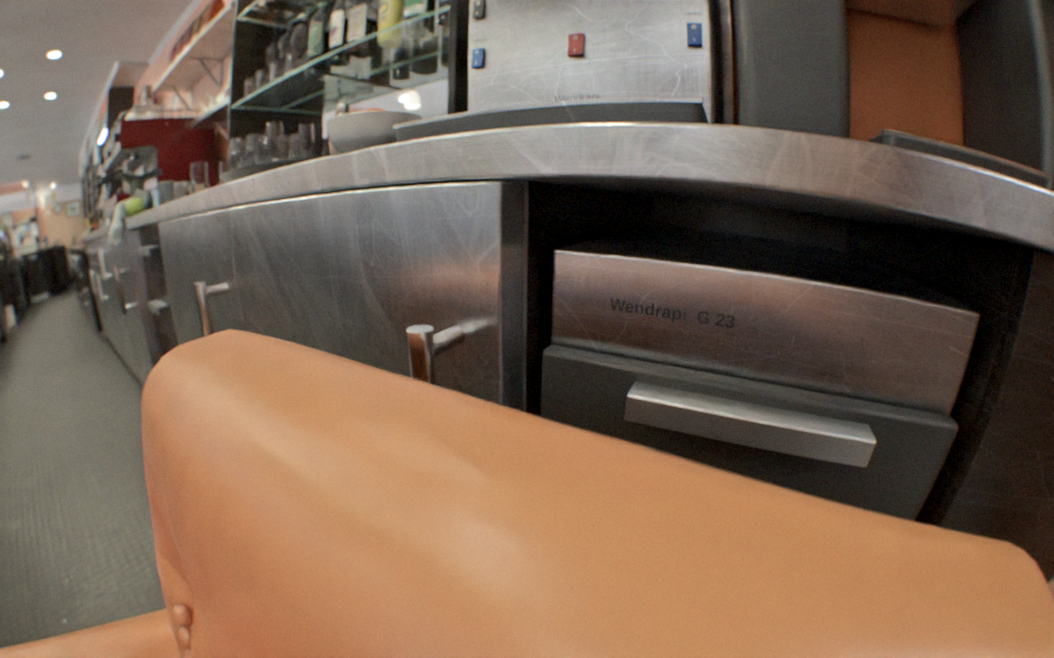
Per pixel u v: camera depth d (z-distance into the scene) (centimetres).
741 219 75.0
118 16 129.6
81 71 167.7
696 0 35.8
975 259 22.3
